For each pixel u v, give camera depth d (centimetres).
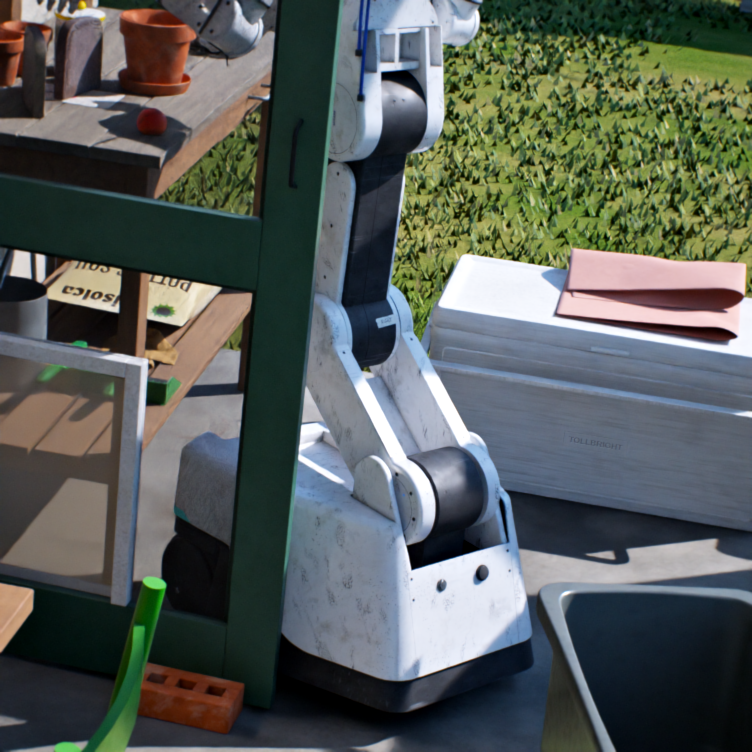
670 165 768.2
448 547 375.3
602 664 239.1
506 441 470.1
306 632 369.9
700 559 451.7
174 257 344.8
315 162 333.2
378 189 370.8
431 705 380.6
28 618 376.1
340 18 325.8
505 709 382.1
